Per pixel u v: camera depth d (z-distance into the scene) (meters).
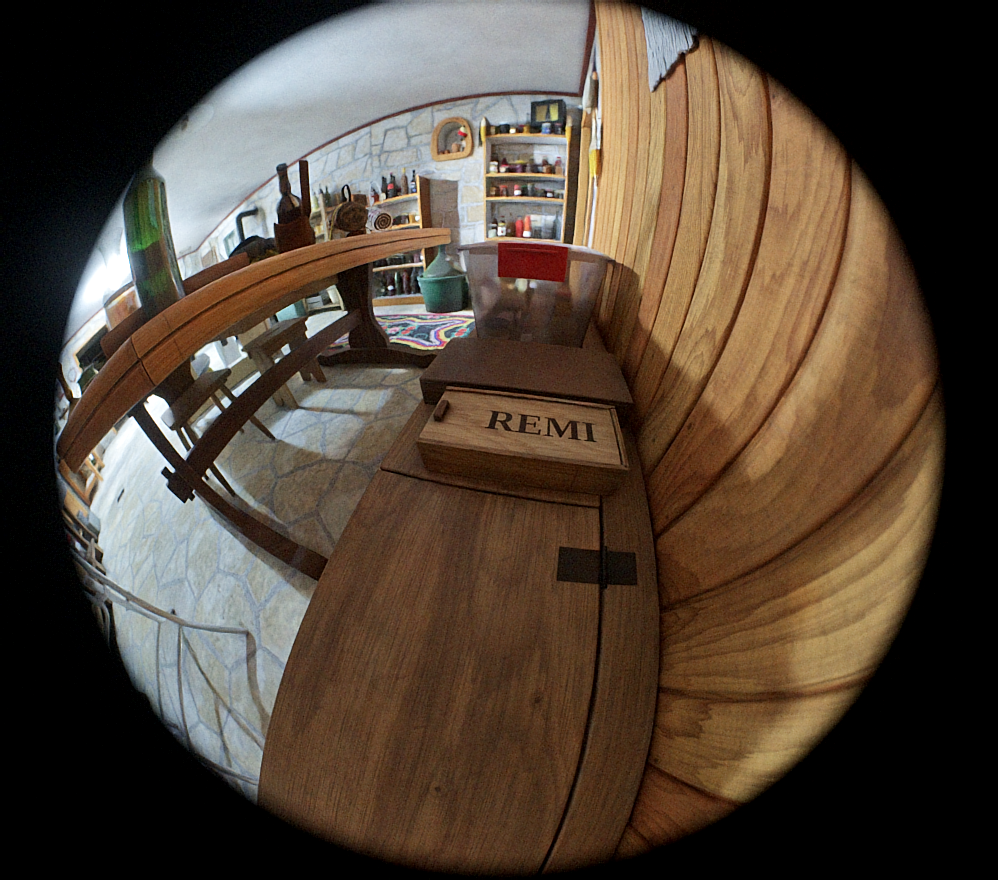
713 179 0.119
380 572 0.231
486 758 0.096
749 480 0.131
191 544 0.489
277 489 0.774
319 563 0.528
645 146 0.237
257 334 1.141
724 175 0.099
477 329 0.699
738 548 0.125
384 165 1.508
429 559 0.247
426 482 0.321
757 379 0.130
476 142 1.336
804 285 0.066
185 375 0.565
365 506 0.289
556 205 1.711
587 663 0.166
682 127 0.115
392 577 0.228
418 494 0.307
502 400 0.359
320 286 0.932
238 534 0.598
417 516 0.284
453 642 0.184
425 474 0.330
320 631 0.170
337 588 0.209
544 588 0.226
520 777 0.079
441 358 0.452
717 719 0.054
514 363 0.437
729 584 0.126
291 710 0.091
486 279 2.181
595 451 0.289
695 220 0.179
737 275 0.136
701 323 0.208
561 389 0.380
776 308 0.099
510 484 0.321
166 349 0.107
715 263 0.165
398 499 0.300
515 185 1.631
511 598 0.219
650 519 0.287
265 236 1.986
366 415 1.106
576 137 1.170
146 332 0.072
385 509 0.289
